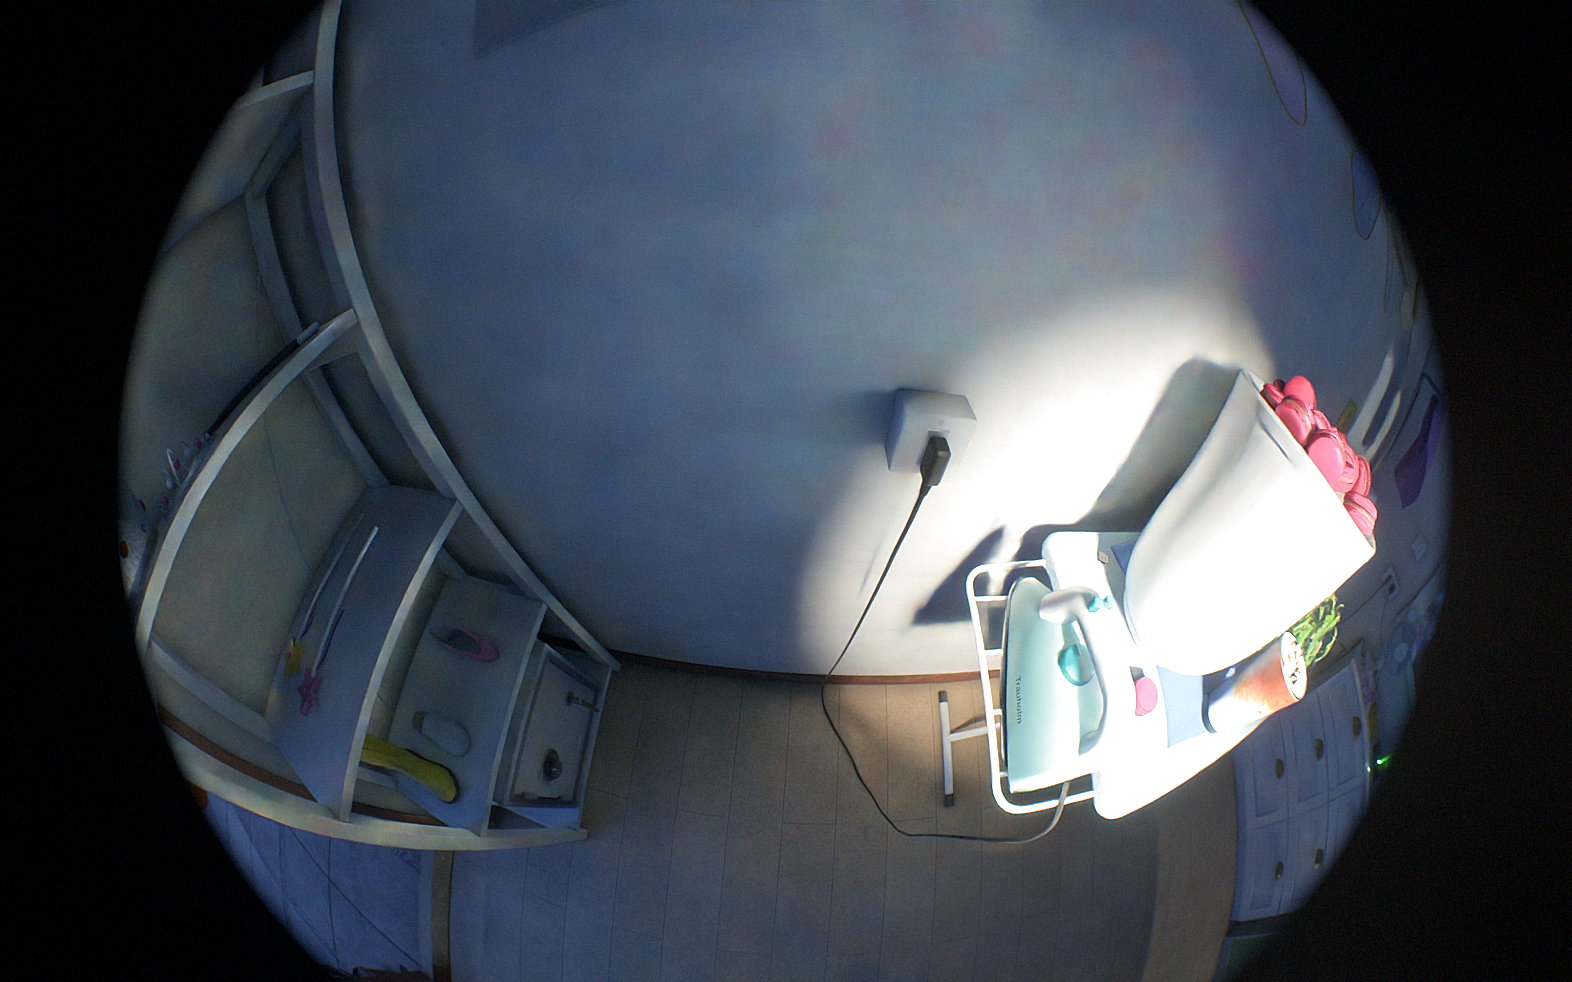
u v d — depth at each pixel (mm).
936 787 867
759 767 929
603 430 426
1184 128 104
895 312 308
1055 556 416
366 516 432
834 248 272
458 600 692
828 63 161
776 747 973
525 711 617
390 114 112
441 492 467
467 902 409
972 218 237
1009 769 256
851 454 431
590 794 814
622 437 433
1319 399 206
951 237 252
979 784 856
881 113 188
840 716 1041
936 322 309
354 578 348
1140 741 238
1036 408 361
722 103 188
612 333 335
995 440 399
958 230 247
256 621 168
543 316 318
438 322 310
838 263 281
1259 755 430
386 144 137
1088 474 421
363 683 251
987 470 433
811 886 673
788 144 212
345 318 219
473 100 144
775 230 264
